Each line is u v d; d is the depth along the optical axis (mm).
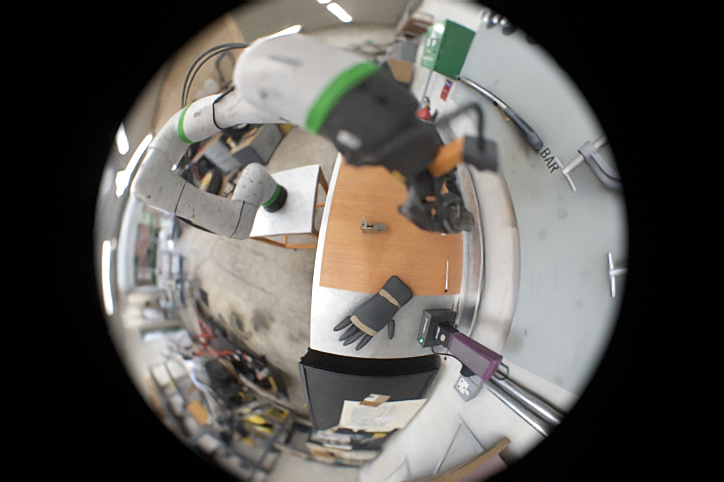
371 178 371
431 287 318
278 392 685
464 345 143
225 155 964
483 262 281
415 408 213
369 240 341
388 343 297
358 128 78
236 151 946
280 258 1203
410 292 296
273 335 1060
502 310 166
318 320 312
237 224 318
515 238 164
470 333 236
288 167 1390
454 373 218
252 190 355
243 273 1178
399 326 306
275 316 1102
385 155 68
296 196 579
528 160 68
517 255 155
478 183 295
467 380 131
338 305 319
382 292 294
